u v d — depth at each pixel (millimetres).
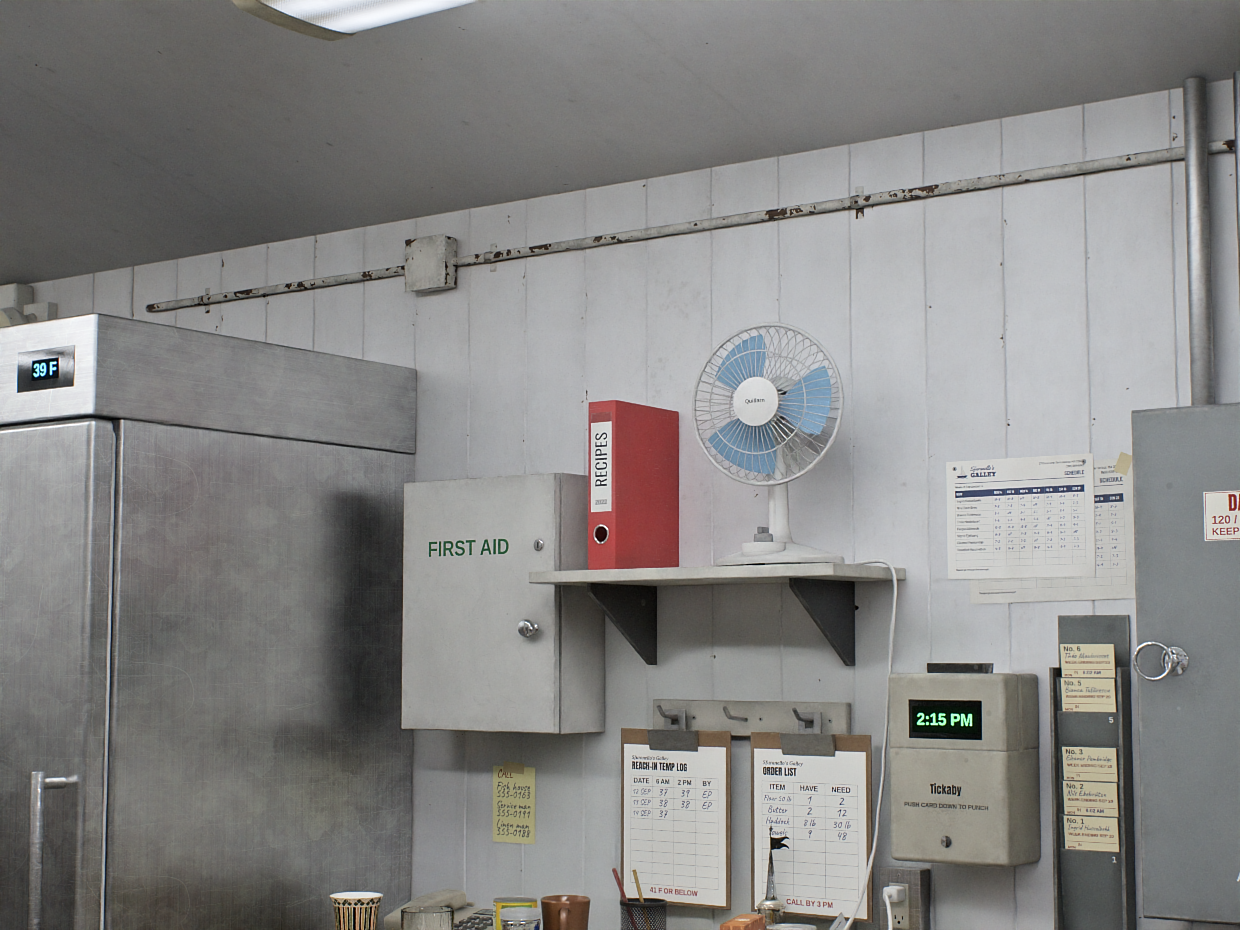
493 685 3519
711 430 3471
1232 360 2933
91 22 3308
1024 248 3145
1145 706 2856
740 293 3456
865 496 3279
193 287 4292
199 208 4033
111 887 3207
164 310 4342
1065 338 3092
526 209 3759
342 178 3786
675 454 3494
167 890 3300
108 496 3244
